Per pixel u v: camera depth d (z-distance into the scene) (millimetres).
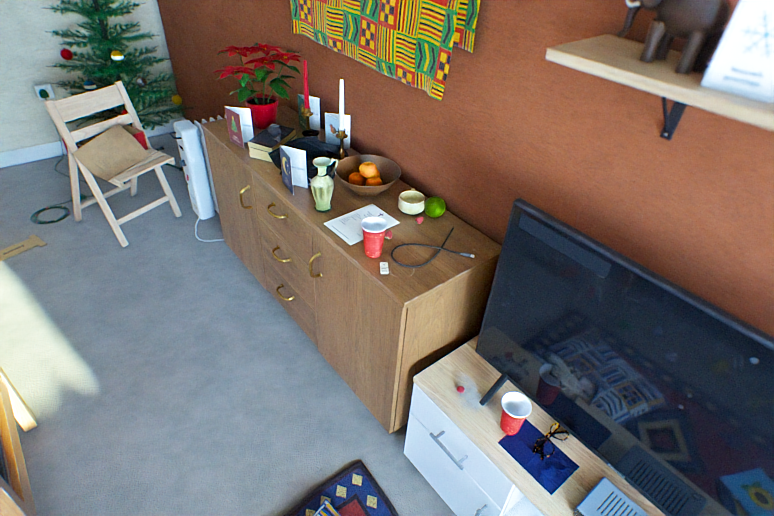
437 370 1514
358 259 1454
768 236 981
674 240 1129
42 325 2225
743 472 957
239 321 2305
